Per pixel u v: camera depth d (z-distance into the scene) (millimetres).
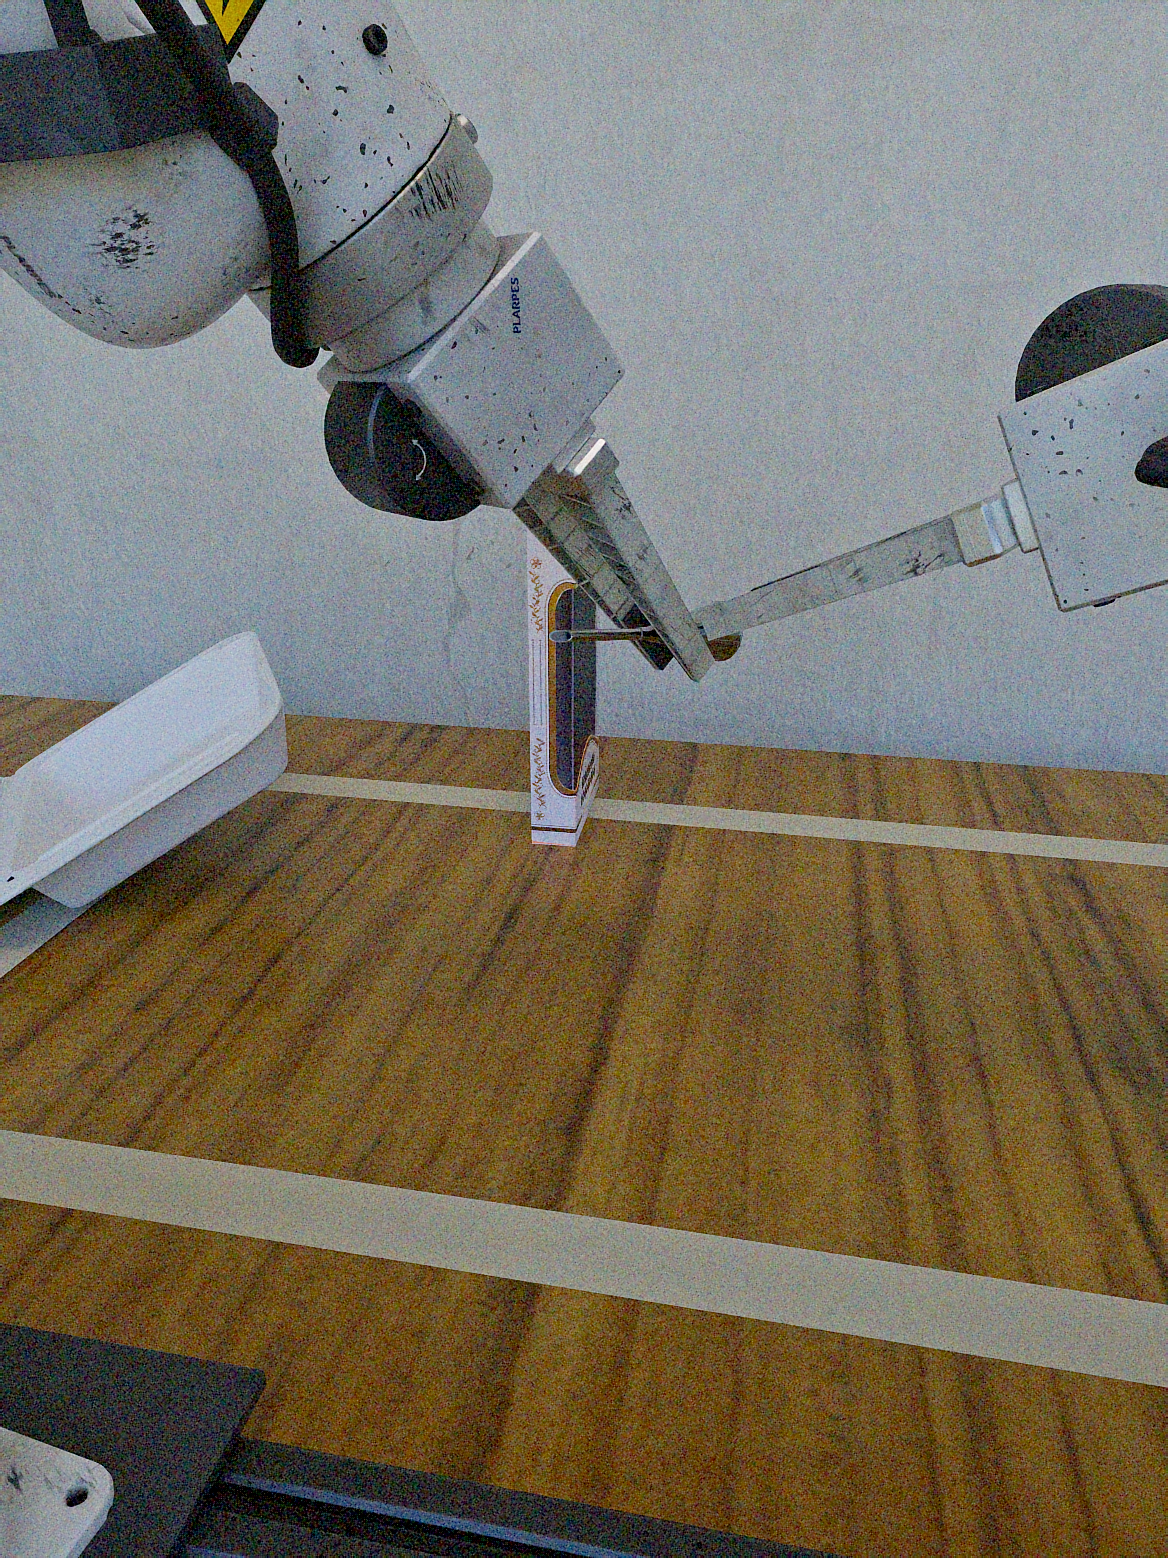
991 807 737
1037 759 939
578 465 349
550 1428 317
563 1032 497
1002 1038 494
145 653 1094
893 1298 360
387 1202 399
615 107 834
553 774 663
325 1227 388
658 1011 513
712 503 922
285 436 982
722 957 558
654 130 833
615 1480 303
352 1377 333
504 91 846
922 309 837
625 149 842
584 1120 442
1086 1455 311
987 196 802
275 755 600
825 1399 326
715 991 529
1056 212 796
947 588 905
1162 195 779
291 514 1008
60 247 247
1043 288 815
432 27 841
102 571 1072
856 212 823
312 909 603
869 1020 507
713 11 798
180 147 241
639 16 809
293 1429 317
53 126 216
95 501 1046
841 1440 314
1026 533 326
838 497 898
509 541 972
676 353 886
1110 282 804
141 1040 491
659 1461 308
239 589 1046
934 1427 318
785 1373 334
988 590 899
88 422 1019
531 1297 360
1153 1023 506
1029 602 895
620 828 704
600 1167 417
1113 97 765
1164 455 263
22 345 1006
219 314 281
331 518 1001
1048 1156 423
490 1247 380
